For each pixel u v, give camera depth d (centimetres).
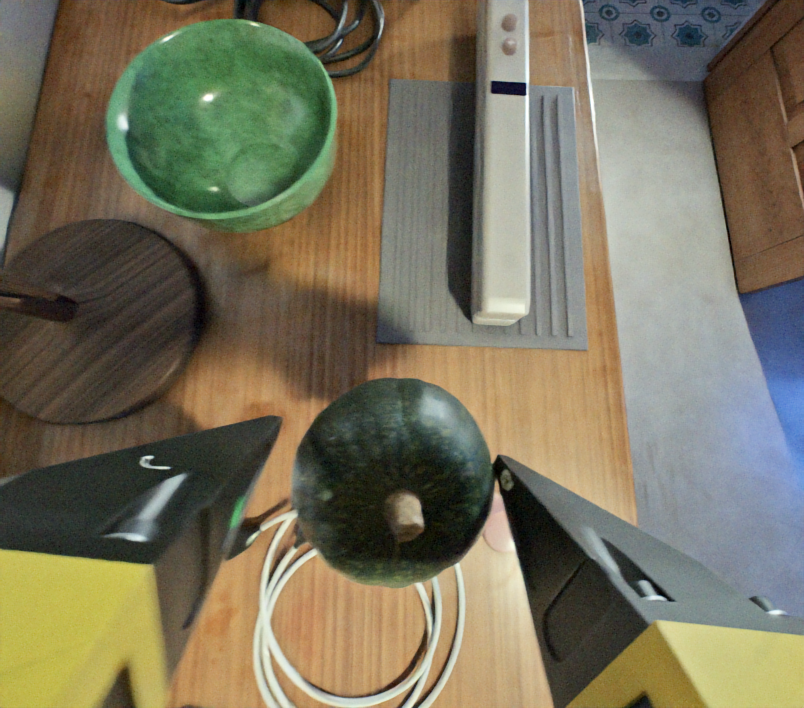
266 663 20.3
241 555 21.6
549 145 26.8
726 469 96.6
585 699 6.2
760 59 98.9
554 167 26.4
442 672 20.7
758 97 99.4
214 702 20.2
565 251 25.1
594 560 6.7
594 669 6.1
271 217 20.0
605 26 122.2
